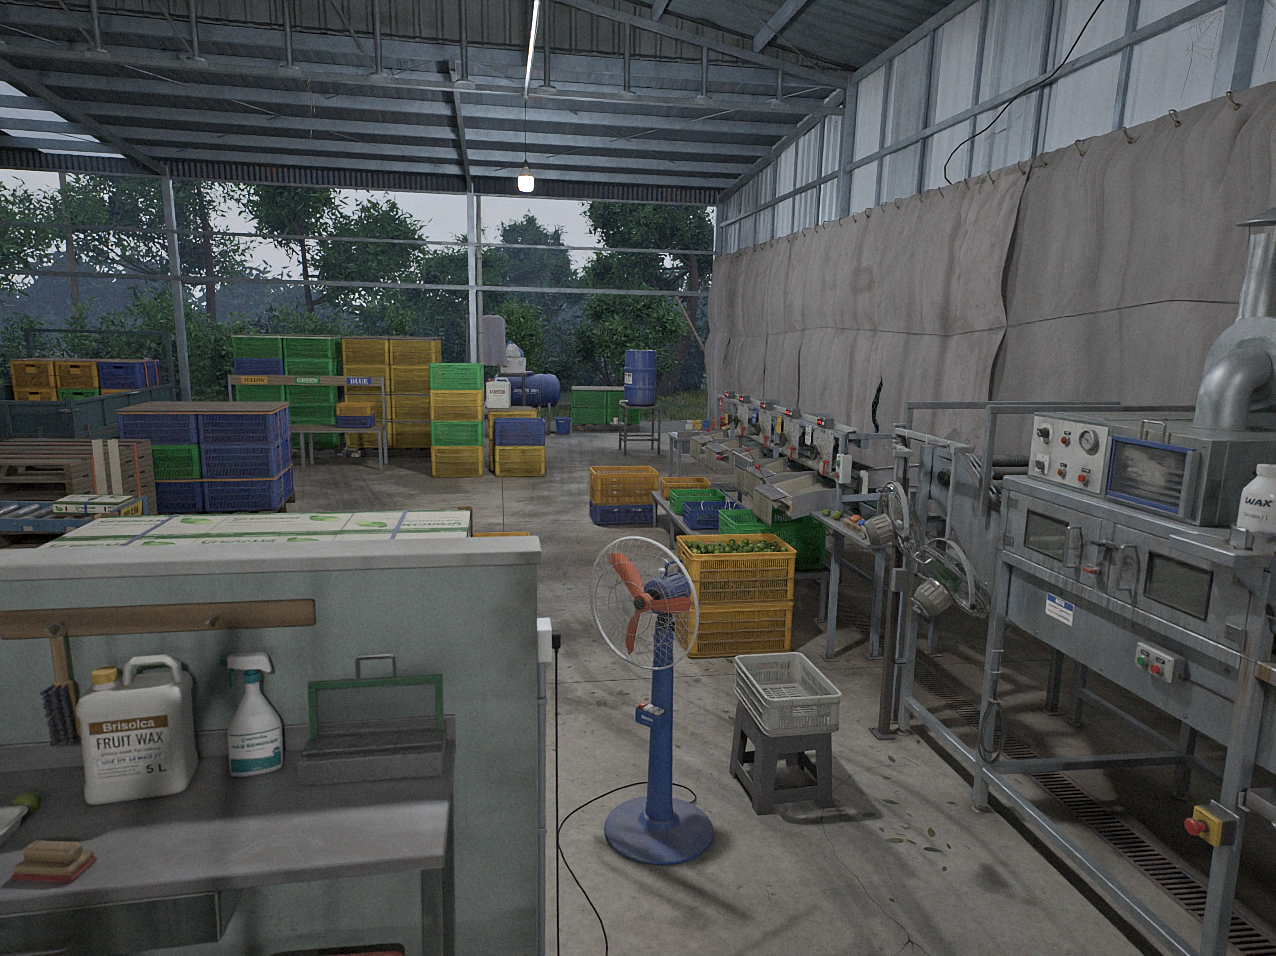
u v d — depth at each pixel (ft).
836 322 26.602
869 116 25.468
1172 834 10.127
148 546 6.219
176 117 30.695
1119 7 15.494
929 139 22.091
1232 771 6.847
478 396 31.864
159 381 32.249
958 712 13.195
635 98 25.307
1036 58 17.812
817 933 8.297
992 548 10.231
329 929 6.611
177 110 30.660
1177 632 7.347
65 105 29.011
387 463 35.049
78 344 57.719
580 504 27.868
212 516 9.284
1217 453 7.203
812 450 15.300
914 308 21.737
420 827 5.317
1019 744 12.188
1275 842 10.055
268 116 31.160
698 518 20.109
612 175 38.634
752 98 28.530
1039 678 14.514
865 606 18.067
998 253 18.147
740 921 8.432
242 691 6.151
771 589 14.968
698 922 8.405
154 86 27.983
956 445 9.933
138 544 8.094
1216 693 7.112
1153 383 13.677
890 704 12.205
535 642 6.452
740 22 24.794
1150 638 7.820
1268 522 6.460
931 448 11.555
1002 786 9.902
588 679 14.049
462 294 78.978
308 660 6.188
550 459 37.188
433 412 31.730
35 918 4.735
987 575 10.343
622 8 25.126
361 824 5.343
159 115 30.600
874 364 23.633
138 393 29.655
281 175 38.622
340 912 6.600
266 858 5.006
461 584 6.270
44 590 5.801
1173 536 6.962
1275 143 11.940
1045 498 9.029
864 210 25.915
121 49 25.308
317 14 23.856
